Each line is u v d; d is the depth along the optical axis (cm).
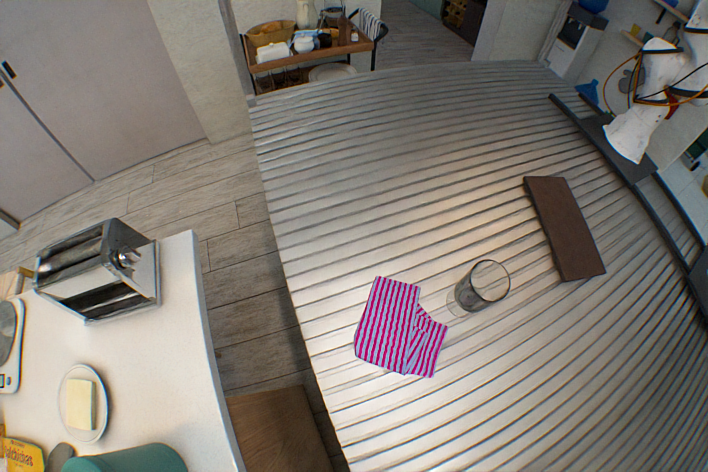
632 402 36.1
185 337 37.5
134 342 36.2
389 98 78.0
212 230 148.9
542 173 64.9
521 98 82.4
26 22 63.4
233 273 136.6
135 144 162.0
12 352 29.6
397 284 50.1
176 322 38.5
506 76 90.5
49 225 149.0
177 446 29.0
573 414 36.5
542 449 34.0
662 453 28.0
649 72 48.2
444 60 247.9
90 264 30.2
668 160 138.1
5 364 28.0
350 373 42.5
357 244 54.3
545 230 55.0
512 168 65.2
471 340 45.0
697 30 27.8
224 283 133.7
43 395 28.4
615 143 68.2
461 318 48.2
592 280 49.8
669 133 130.6
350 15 131.8
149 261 39.7
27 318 35.2
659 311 44.7
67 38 85.0
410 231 55.8
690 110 107.4
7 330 31.0
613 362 40.4
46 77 92.4
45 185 142.6
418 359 42.5
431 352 44.0
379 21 115.8
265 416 53.1
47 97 101.1
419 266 53.4
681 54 37.5
